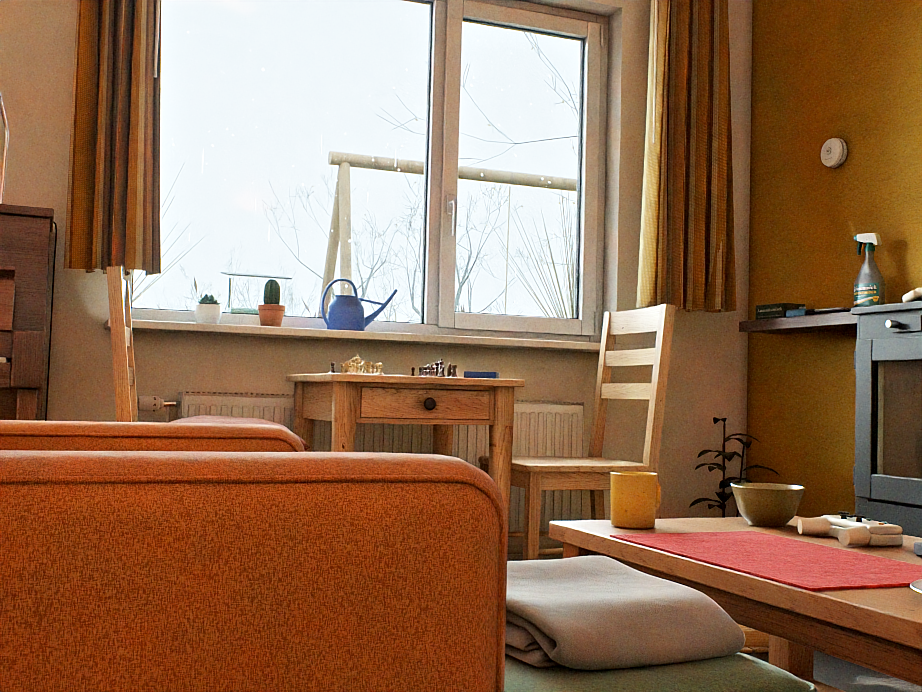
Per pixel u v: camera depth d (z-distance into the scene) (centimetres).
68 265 301.0
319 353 352.9
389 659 78.5
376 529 78.6
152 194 311.3
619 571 135.7
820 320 349.4
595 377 391.4
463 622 81.2
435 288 379.8
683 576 148.2
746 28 422.5
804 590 125.1
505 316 387.2
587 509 388.1
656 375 322.1
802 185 391.0
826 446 373.0
